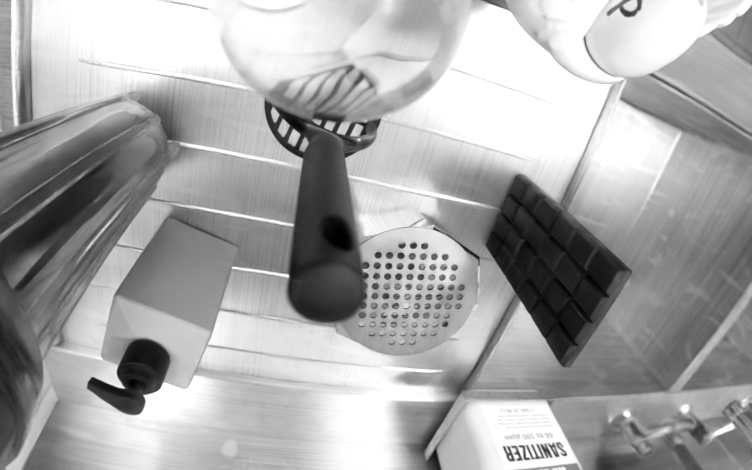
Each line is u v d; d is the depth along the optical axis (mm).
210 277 319
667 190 733
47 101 283
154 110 306
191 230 355
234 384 454
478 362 513
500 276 445
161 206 348
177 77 295
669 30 146
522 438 447
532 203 345
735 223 575
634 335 754
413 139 354
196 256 330
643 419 677
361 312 361
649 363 701
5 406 89
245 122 325
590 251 262
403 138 352
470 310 356
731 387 712
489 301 461
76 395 435
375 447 547
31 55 262
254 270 394
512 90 344
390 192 376
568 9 171
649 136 708
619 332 790
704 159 652
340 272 100
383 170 365
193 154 330
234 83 308
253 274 398
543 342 695
